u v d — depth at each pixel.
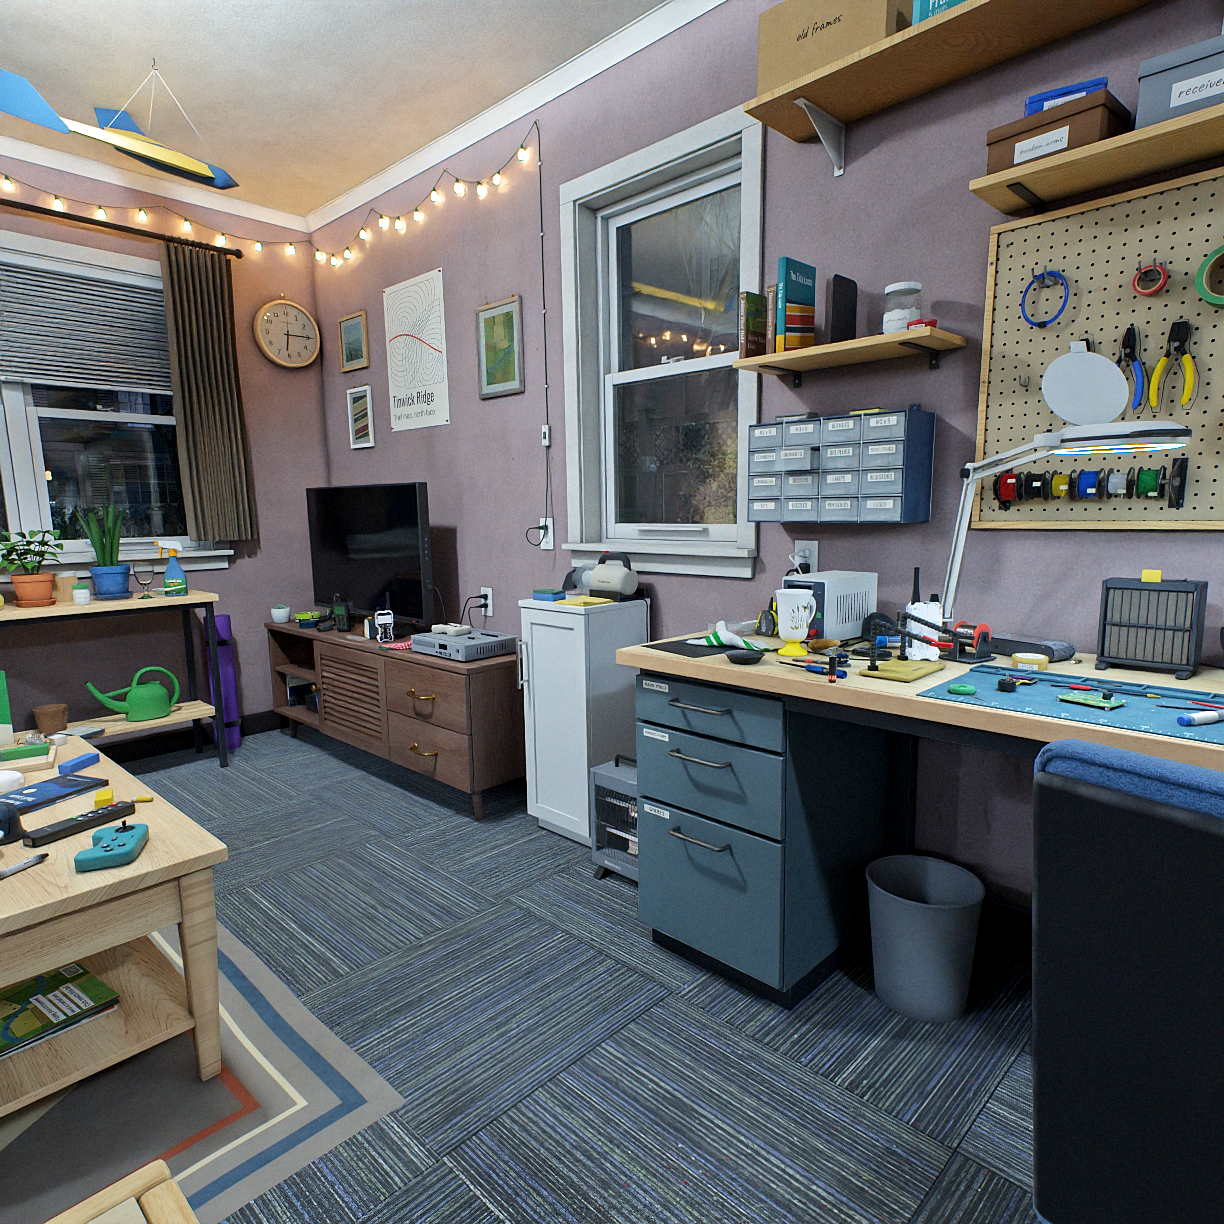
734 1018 1.680
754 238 2.129
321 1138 1.389
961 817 1.938
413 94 2.665
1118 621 1.526
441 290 3.155
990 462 1.545
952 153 1.779
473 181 2.938
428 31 2.322
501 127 2.789
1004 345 1.726
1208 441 1.506
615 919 2.078
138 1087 1.525
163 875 1.412
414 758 2.858
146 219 3.347
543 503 2.880
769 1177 1.295
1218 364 1.484
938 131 1.795
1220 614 1.543
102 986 1.600
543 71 2.535
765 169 2.101
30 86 2.003
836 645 1.686
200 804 2.952
